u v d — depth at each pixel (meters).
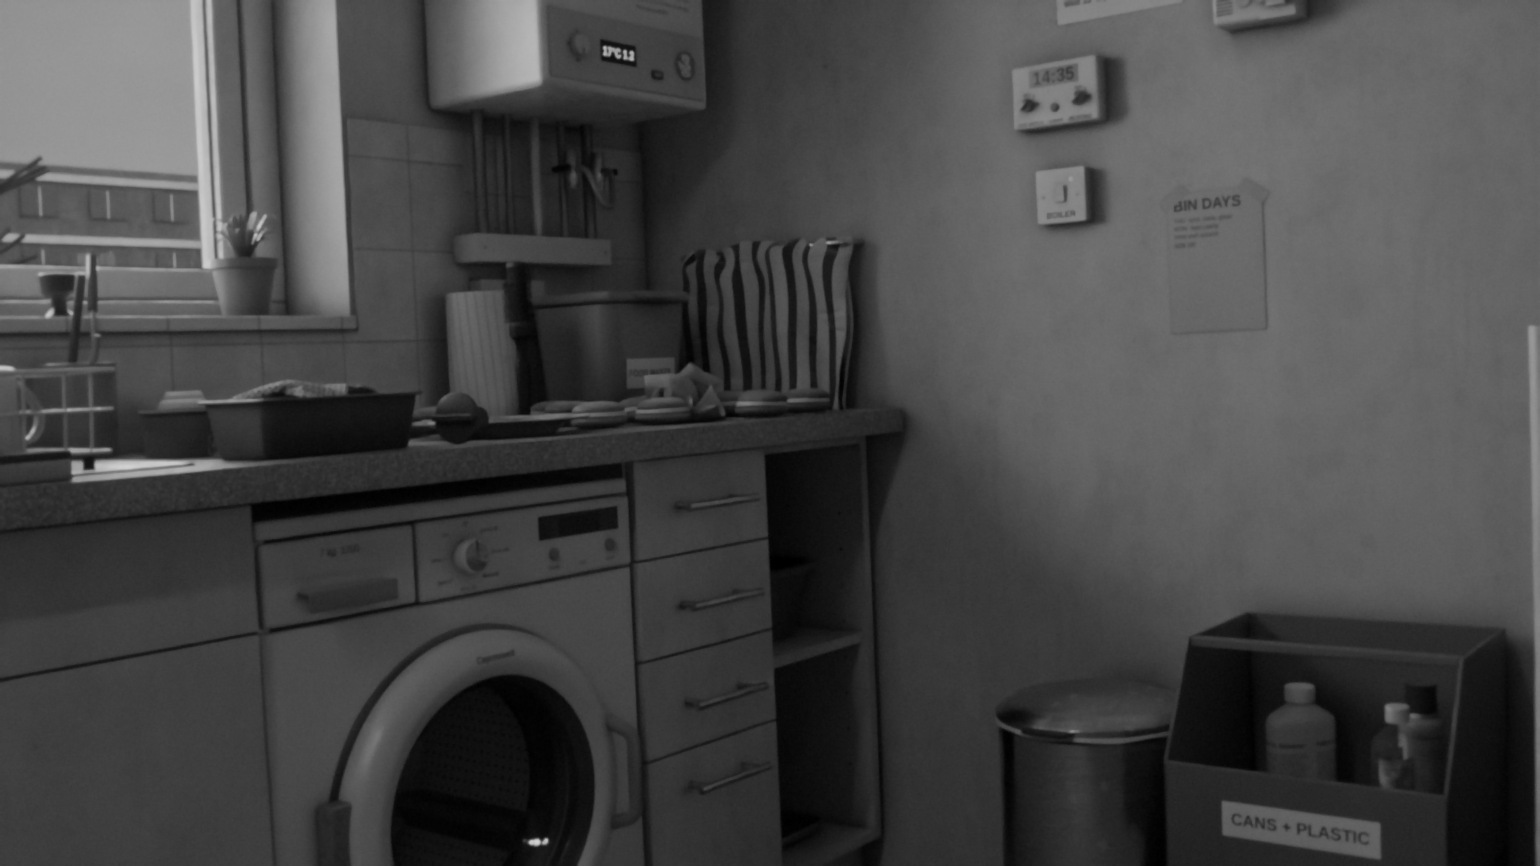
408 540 1.799
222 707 1.597
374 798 1.705
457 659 1.807
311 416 1.729
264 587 1.644
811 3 2.657
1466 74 1.990
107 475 1.520
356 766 1.711
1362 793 1.802
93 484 1.448
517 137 2.685
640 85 2.512
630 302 2.529
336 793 1.728
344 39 2.395
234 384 2.227
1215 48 2.205
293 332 2.308
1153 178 2.278
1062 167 2.372
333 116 2.399
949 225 2.507
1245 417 2.210
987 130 2.452
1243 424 2.212
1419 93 2.029
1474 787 1.838
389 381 2.451
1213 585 2.255
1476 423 2.008
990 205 2.457
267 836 1.637
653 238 2.925
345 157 2.395
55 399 1.916
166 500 1.509
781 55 2.705
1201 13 2.215
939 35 2.498
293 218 2.482
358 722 1.753
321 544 1.703
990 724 2.513
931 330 2.541
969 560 2.521
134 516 1.532
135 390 2.103
